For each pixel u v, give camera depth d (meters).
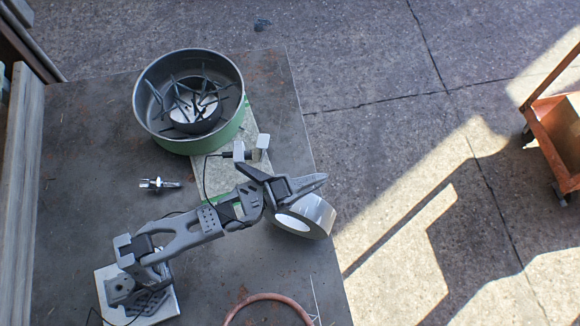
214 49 2.201
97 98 1.054
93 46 2.233
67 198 0.940
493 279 1.664
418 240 1.739
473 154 1.899
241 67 1.083
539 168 1.862
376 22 2.250
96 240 0.896
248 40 2.221
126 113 1.032
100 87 1.068
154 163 0.971
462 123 1.970
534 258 1.694
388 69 2.115
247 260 0.869
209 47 2.208
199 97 1.039
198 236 0.628
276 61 1.088
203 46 2.212
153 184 0.908
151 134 0.937
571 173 1.687
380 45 2.182
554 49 2.140
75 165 0.975
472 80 2.073
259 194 0.645
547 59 2.114
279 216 0.850
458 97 2.032
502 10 2.261
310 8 2.306
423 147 1.922
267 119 1.014
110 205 0.930
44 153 0.991
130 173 0.962
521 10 2.258
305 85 2.087
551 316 1.600
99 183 0.953
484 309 1.617
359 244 1.738
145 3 2.356
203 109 1.014
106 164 0.974
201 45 2.215
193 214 0.643
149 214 0.918
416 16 2.260
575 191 1.712
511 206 1.790
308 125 1.989
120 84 1.070
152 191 0.941
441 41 2.182
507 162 1.878
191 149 0.936
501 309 1.615
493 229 1.750
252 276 0.855
